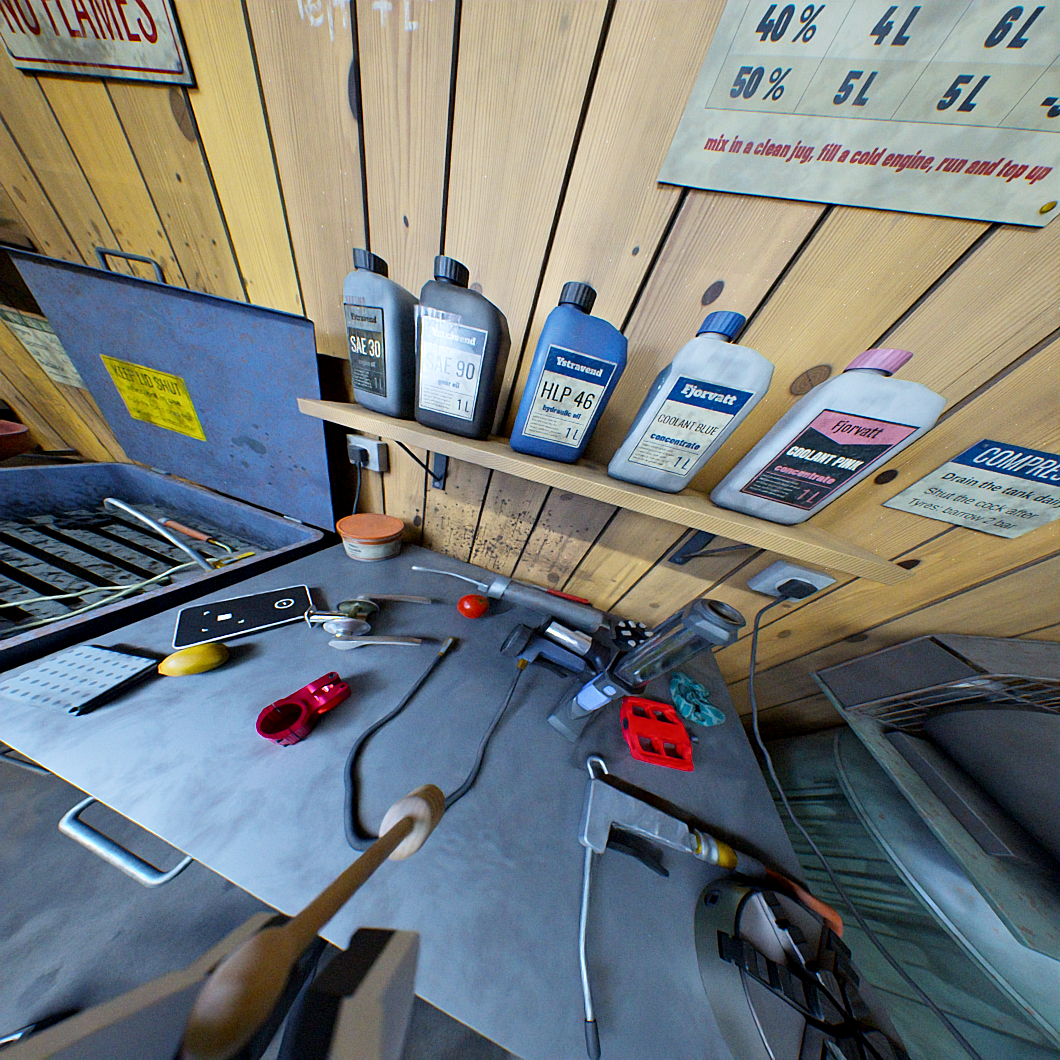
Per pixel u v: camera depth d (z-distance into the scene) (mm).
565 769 335
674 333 341
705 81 236
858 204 249
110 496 757
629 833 295
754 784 371
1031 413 291
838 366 314
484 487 572
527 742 353
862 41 208
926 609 446
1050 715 289
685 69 236
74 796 656
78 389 815
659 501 282
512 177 304
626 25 233
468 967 205
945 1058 293
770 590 480
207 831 233
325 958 549
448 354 300
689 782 354
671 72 239
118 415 674
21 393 934
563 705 385
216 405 561
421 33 267
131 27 321
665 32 230
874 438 244
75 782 240
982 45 196
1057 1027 234
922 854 314
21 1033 409
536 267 343
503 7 245
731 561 502
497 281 363
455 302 271
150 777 253
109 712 287
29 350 763
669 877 272
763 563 484
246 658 366
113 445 952
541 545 621
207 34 310
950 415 310
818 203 256
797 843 406
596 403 303
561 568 646
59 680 286
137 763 259
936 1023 289
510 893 241
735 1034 196
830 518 409
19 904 528
